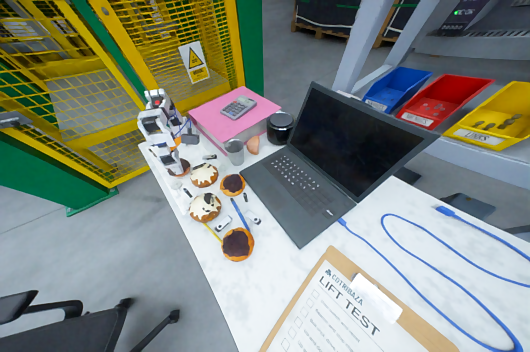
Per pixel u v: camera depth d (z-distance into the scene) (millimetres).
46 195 1242
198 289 1032
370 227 465
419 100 636
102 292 1079
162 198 1436
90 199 1417
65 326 633
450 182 1327
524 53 589
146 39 1996
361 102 409
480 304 373
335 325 356
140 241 1235
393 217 477
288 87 2360
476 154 508
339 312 367
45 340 615
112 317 628
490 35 619
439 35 695
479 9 567
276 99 2210
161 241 1221
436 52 683
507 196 1247
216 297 399
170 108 542
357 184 472
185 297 1016
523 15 603
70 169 1267
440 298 379
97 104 1510
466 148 514
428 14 697
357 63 590
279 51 3095
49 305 633
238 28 1278
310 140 556
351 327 354
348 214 490
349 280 397
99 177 1347
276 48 3183
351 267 411
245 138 690
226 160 653
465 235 445
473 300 378
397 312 357
